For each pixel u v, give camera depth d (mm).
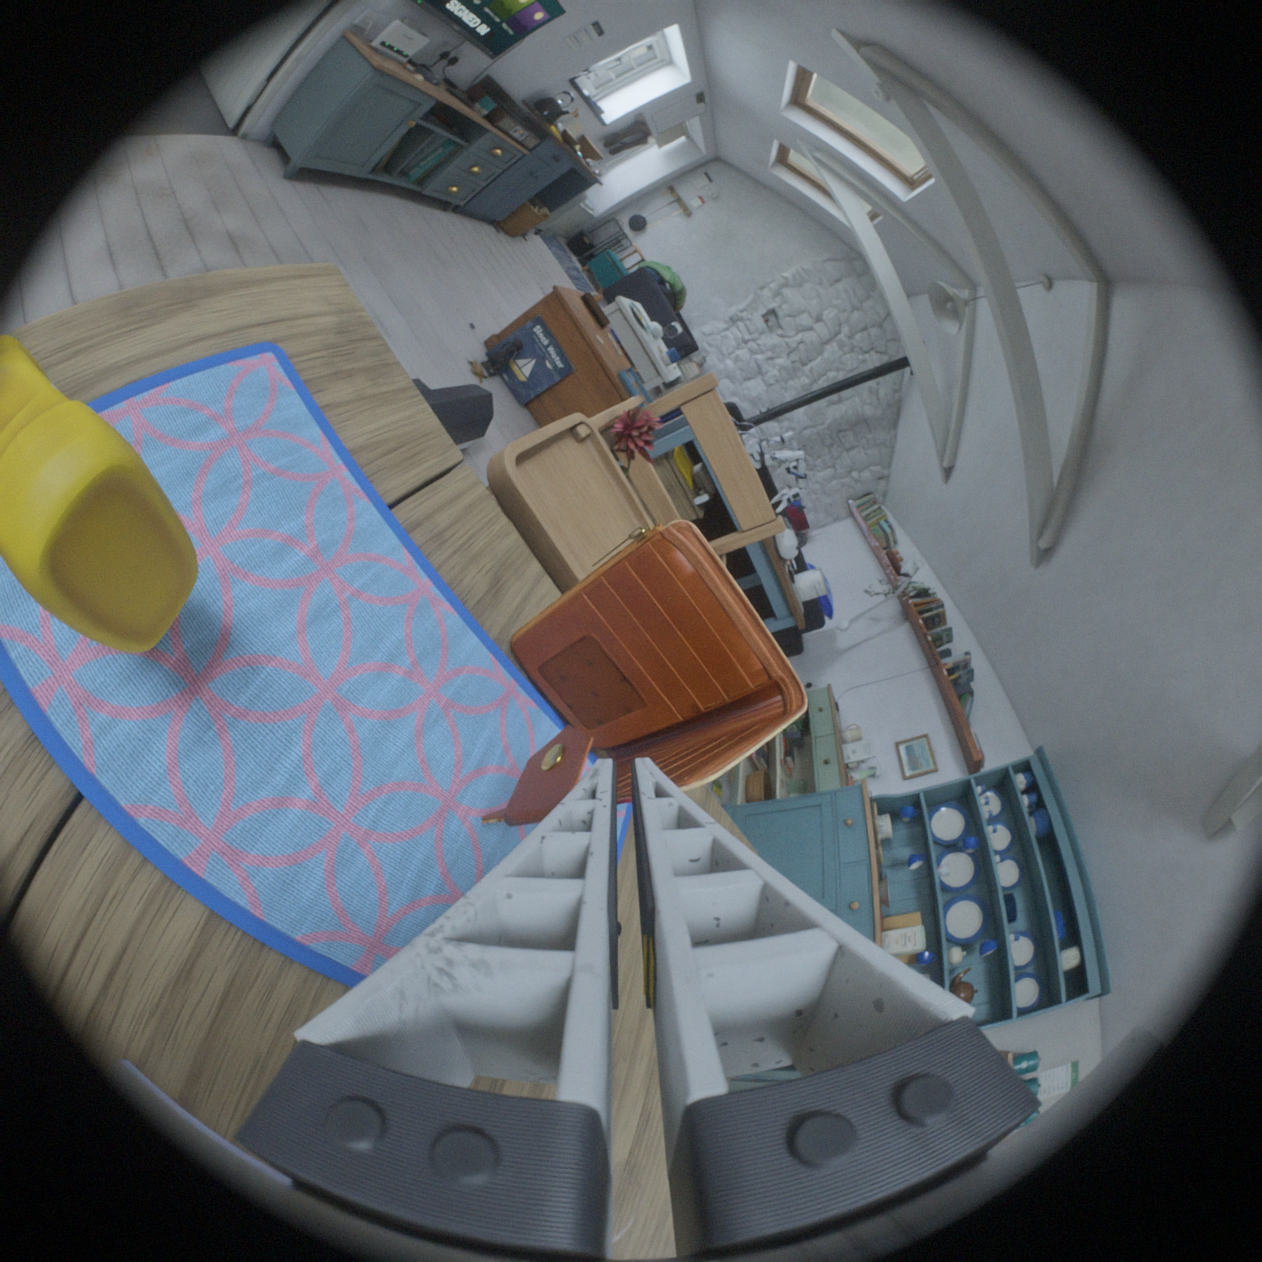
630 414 567
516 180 1653
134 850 64
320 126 555
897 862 1761
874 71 561
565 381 1705
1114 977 477
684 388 669
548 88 1141
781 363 3998
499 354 1555
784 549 1787
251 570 137
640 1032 231
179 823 83
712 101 1645
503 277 2001
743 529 804
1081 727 1295
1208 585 539
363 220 1072
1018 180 633
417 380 1157
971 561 2629
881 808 1972
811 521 5045
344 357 202
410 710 191
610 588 215
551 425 389
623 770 227
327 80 407
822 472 4653
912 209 1626
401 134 834
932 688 2491
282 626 145
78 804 55
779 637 2889
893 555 3486
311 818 130
